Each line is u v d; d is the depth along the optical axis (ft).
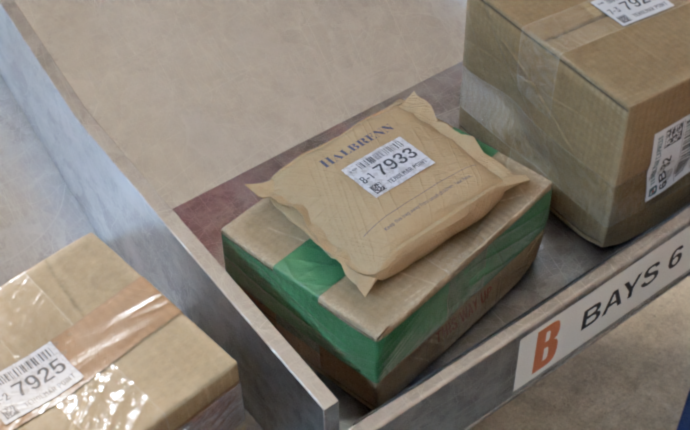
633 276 2.879
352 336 2.667
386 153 2.836
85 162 3.008
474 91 3.389
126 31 3.506
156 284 2.970
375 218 2.695
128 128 3.385
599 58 2.940
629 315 3.012
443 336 2.896
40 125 3.221
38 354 2.469
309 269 2.749
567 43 2.983
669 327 5.598
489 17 3.153
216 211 3.314
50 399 2.389
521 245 2.991
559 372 5.421
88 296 2.576
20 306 2.556
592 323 2.882
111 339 2.491
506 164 3.000
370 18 3.761
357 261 2.665
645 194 3.089
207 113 3.473
